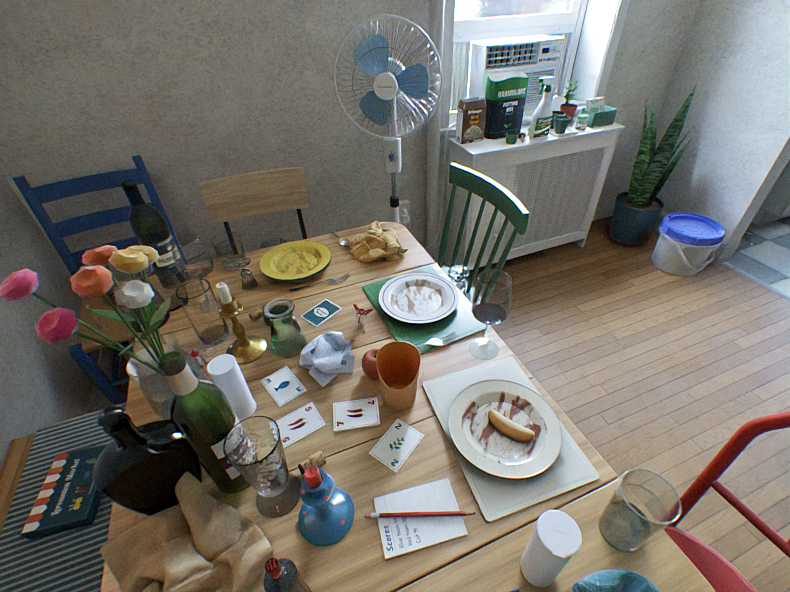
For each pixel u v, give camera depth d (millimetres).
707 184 2325
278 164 1768
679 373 1778
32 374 1272
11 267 1320
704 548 850
